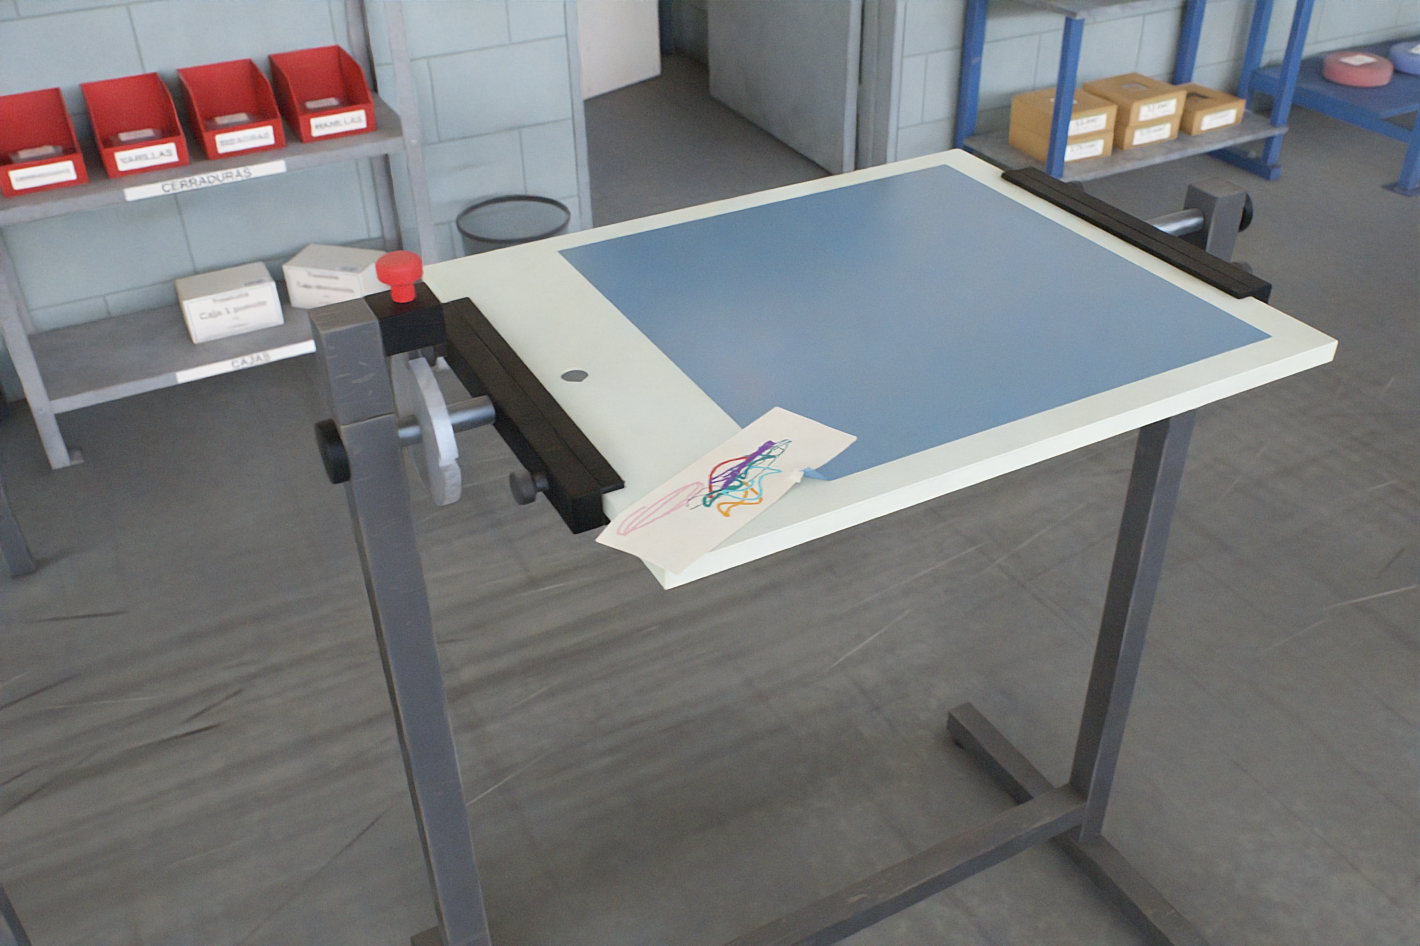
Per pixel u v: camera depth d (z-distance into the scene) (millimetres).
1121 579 1515
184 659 2163
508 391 974
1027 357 1017
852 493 868
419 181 2713
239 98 2733
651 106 4468
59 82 2609
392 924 1724
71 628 2233
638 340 1050
